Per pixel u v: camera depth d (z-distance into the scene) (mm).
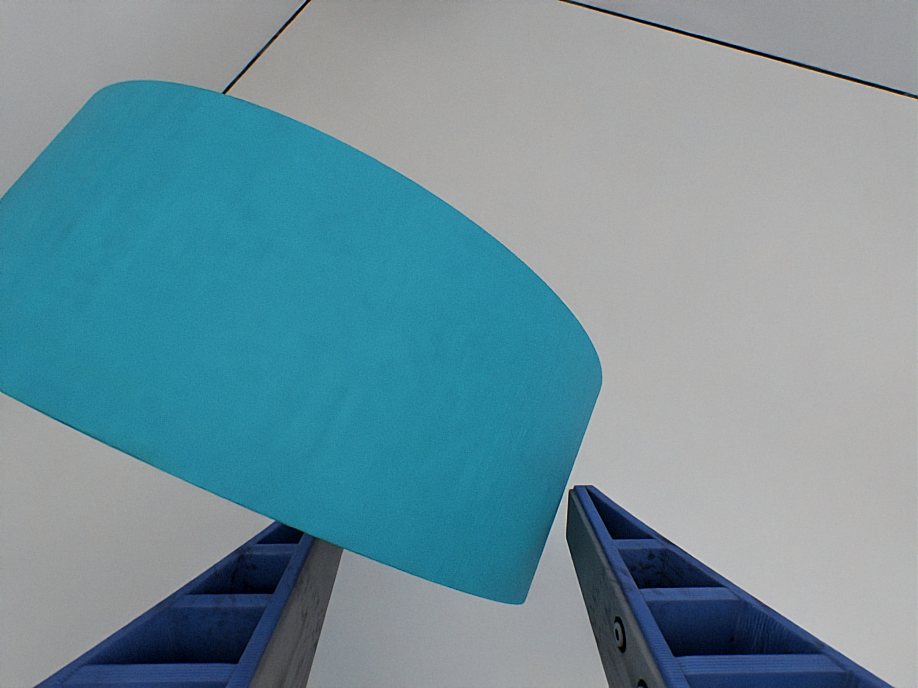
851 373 182
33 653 171
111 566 179
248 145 70
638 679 64
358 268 68
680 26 251
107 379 58
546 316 83
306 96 259
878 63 222
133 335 60
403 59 263
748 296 197
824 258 200
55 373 58
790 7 221
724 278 201
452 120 244
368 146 243
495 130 240
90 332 60
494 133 239
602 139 232
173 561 178
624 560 83
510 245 215
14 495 192
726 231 209
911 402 177
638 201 218
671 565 82
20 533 187
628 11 258
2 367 59
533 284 81
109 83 215
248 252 65
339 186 69
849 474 170
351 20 278
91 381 58
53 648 171
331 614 167
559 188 224
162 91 76
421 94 253
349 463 63
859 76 230
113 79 215
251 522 181
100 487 191
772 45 238
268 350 62
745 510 168
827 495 168
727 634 73
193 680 59
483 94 249
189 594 73
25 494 192
